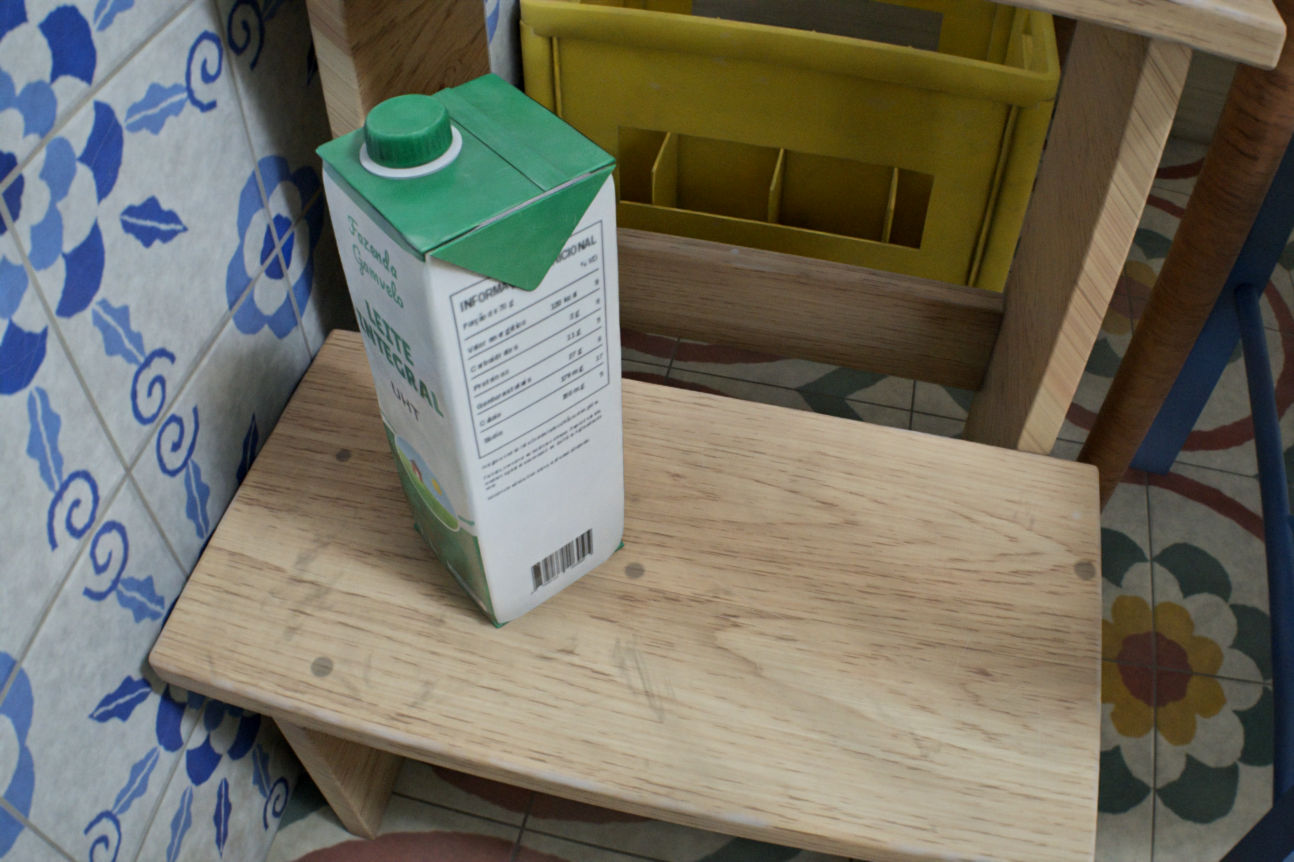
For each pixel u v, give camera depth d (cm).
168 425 45.4
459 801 64.4
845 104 76.4
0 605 35.0
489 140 32.3
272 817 61.6
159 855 48.4
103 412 40.3
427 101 31.7
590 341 36.3
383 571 45.8
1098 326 44.1
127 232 39.6
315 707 41.5
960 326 63.1
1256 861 41.3
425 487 41.1
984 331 62.9
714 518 47.9
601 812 64.2
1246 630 72.0
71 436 38.4
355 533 47.1
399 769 65.2
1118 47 38.9
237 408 51.3
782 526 47.6
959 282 86.0
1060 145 50.1
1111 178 38.7
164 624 47.3
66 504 38.6
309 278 56.3
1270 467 55.5
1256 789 63.6
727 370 88.6
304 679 42.3
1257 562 76.0
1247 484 81.1
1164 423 77.6
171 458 46.0
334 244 58.4
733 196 96.7
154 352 43.3
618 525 45.2
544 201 30.7
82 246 36.9
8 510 35.0
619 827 63.5
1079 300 43.4
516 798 64.7
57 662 39.0
